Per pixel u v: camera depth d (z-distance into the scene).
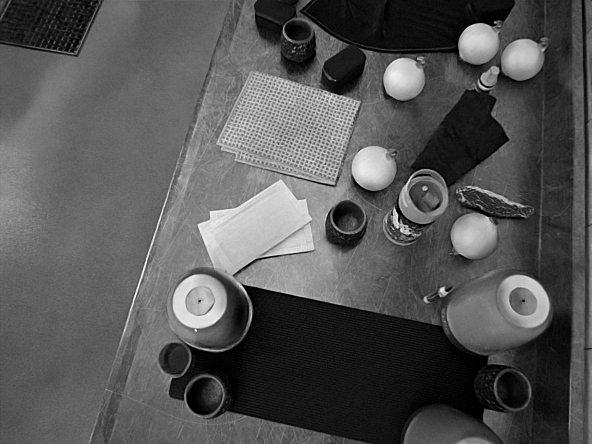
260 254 0.779
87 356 1.593
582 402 0.622
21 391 1.553
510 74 0.882
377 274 0.782
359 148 0.860
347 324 0.750
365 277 0.780
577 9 0.849
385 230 0.789
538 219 0.816
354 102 0.878
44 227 1.748
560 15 0.893
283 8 0.913
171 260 0.788
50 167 1.831
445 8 0.970
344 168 0.847
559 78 0.849
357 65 0.872
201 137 0.866
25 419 1.524
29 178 1.815
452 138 0.853
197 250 0.794
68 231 1.743
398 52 0.932
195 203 0.822
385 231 0.791
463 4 0.972
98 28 2.060
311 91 0.885
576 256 0.691
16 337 1.612
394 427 0.699
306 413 0.705
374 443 0.692
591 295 0.688
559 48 0.872
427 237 0.804
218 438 0.697
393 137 0.868
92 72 1.981
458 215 0.818
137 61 2.001
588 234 0.728
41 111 1.916
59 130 1.887
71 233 1.741
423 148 0.861
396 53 0.931
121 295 1.664
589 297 0.692
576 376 0.633
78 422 1.523
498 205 0.812
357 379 0.722
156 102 1.932
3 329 1.621
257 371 0.725
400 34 0.947
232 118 0.874
